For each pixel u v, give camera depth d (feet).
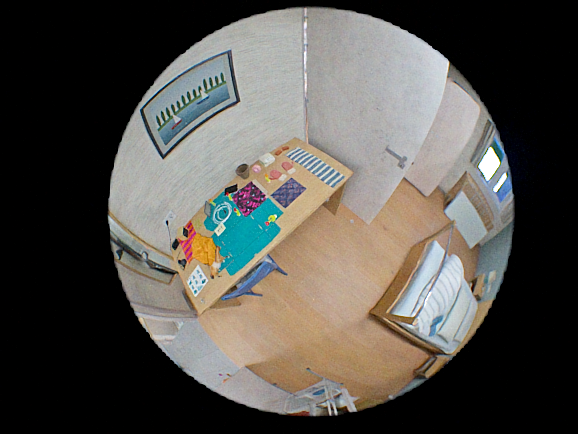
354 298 4.524
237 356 3.062
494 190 2.505
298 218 3.189
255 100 2.577
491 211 2.954
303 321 4.159
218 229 3.032
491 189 2.755
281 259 5.203
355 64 1.802
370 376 2.500
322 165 3.863
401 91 1.692
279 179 3.621
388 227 5.741
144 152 1.039
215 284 2.460
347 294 4.607
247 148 3.461
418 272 3.509
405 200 6.359
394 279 4.743
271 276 4.906
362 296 4.541
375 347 3.415
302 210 3.274
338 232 5.676
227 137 2.766
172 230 2.712
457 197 4.921
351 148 3.898
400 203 6.277
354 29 0.812
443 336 1.730
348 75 2.173
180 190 2.470
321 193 3.473
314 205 3.330
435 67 0.574
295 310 4.354
